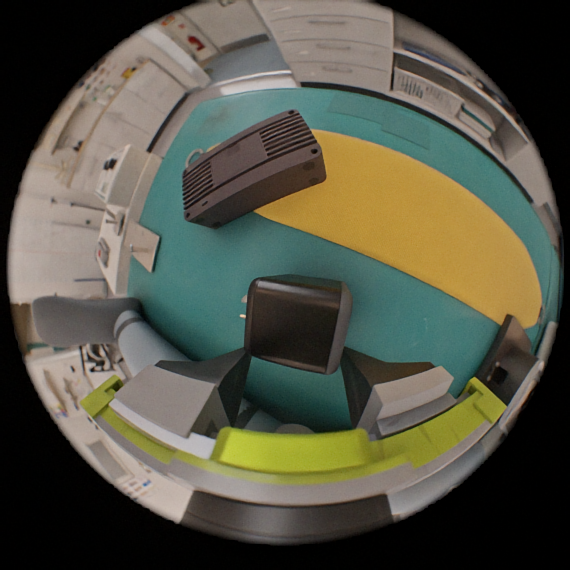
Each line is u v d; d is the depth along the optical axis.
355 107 0.143
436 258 0.123
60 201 0.554
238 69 1.021
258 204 0.166
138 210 0.315
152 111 0.965
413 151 0.127
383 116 0.133
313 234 0.158
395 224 0.136
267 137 0.125
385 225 0.139
